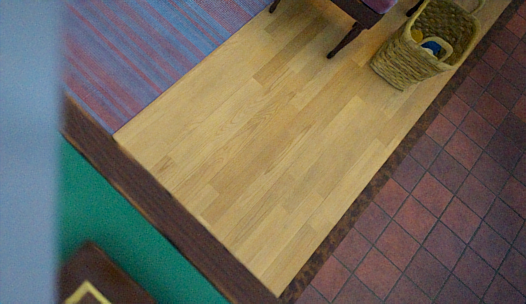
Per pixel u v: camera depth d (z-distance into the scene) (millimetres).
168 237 128
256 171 939
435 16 1051
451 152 1057
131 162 133
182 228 129
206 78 998
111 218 127
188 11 1048
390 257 928
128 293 107
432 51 1038
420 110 1084
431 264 941
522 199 1048
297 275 873
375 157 1010
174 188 891
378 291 896
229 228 883
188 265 127
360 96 1064
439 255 952
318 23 1120
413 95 1097
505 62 1200
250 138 965
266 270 867
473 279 948
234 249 870
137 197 130
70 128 133
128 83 949
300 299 860
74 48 954
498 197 1037
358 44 1121
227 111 978
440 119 1086
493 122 1116
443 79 1135
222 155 937
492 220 1011
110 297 106
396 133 1045
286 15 1109
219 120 966
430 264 941
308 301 861
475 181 1040
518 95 1166
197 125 951
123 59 968
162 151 914
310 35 1101
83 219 125
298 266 883
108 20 996
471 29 1008
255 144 962
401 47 975
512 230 1011
